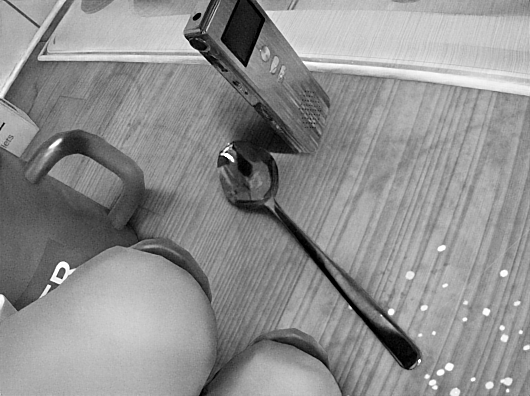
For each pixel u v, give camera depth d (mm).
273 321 207
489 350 157
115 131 327
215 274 233
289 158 239
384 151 213
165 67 328
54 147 205
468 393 155
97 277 57
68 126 365
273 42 197
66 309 55
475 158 189
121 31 381
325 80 248
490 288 166
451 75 207
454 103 204
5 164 200
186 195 265
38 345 54
